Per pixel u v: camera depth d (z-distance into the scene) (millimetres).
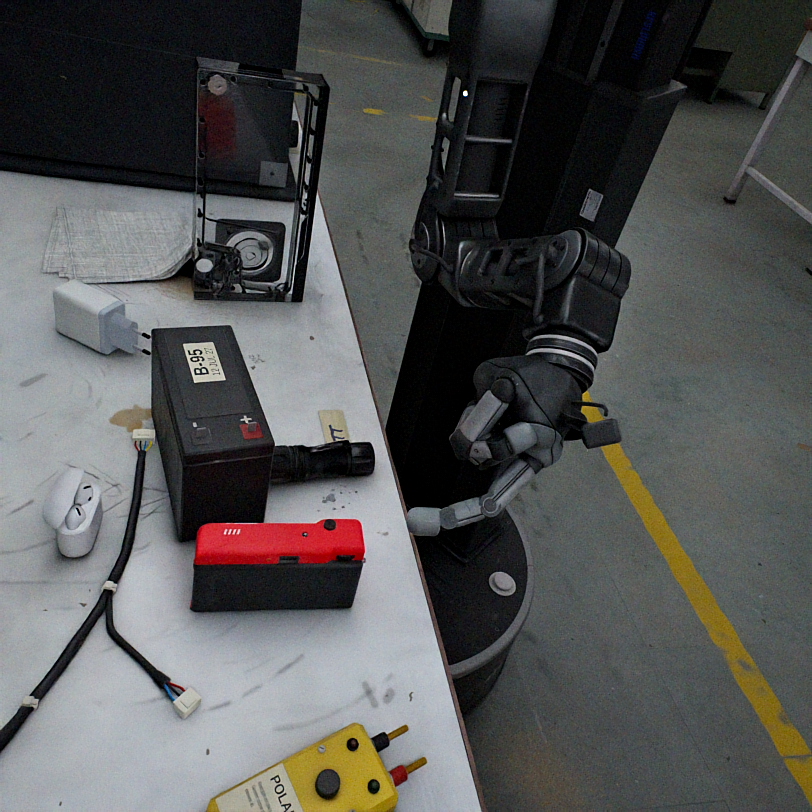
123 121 975
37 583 546
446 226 858
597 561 1765
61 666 499
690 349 2596
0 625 519
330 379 785
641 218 3391
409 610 587
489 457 596
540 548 1759
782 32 4820
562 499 1900
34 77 927
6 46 903
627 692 1521
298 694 520
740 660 1641
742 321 2823
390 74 4231
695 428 2249
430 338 1213
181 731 488
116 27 910
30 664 503
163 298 834
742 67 4903
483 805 491
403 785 490
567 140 942
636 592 1719
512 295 759
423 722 523
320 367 797
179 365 607
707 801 1394
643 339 2587
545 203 991
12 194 931
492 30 749
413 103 3954
